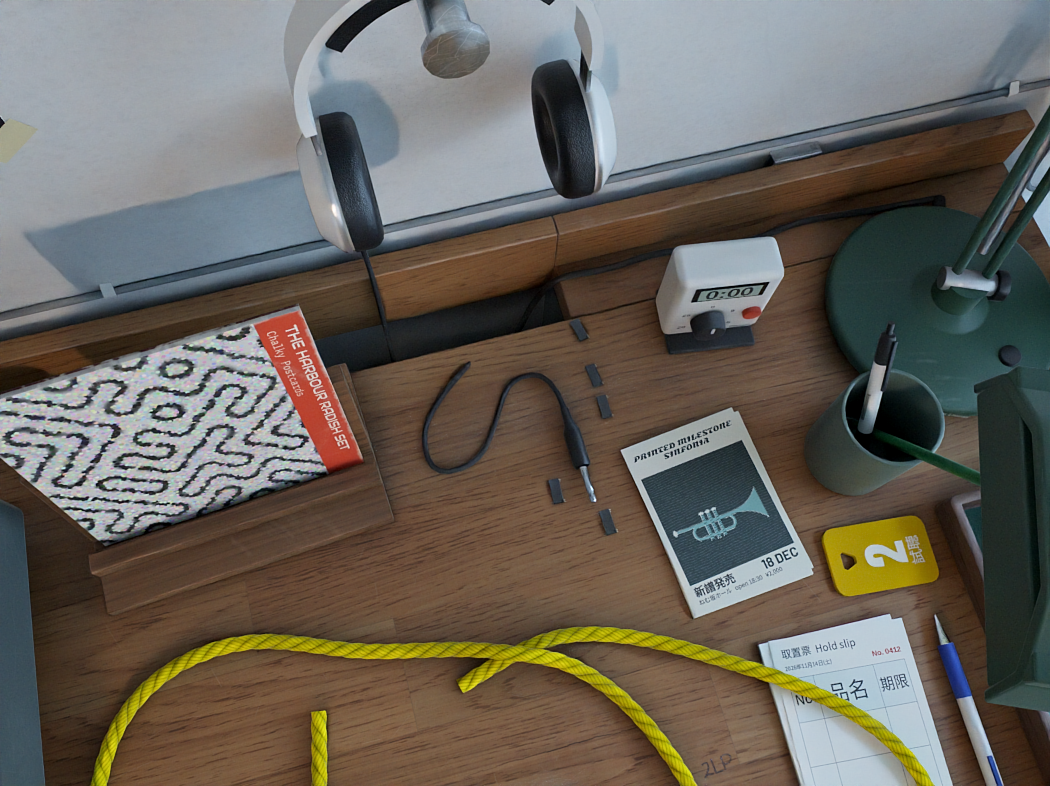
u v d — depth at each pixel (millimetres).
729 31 552
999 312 679
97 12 417
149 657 597
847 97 655
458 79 526
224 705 587
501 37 504
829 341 693
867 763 577
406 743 581
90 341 627
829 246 724
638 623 612
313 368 526
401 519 635
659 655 604
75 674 592
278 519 621
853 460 589
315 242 637
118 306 649
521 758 579
